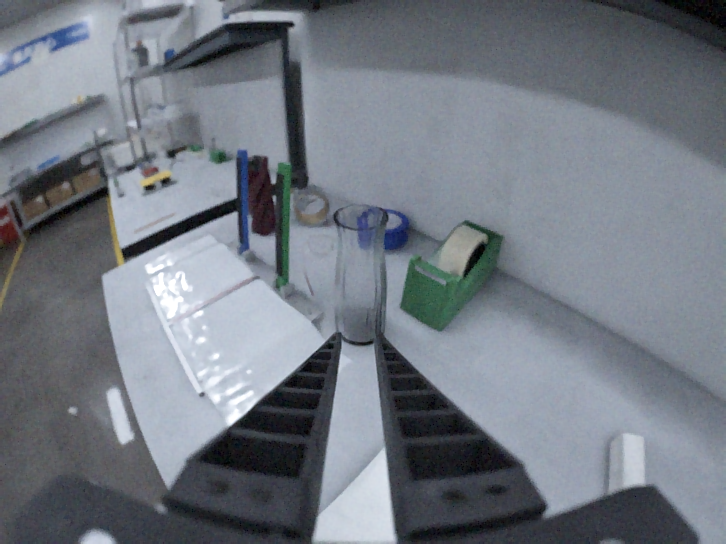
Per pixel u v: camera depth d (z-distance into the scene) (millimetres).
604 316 454
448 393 383
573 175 408
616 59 262
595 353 413
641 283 376
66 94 2324
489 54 406
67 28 1784
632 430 286
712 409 252
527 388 378
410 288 483
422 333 472
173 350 427
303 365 111
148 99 2879
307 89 763
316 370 116
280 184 427
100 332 1320
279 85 840
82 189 2868
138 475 766
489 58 411
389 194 737
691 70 175
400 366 116
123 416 956
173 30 1546
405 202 712
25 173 2032
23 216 2462
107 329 1345
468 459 63
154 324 469
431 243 684
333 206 834
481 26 385
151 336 446
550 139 410
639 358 388
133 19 1058
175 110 1476
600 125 335
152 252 657
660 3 156
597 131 344
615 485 220
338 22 575
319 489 61
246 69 927
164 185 1023
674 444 239
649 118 268
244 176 523
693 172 243
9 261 1899
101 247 2060
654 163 292
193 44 774
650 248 345
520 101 415
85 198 3159
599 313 461
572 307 503
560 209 451
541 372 397
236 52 923
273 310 494
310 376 102
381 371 108
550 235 486
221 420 341
